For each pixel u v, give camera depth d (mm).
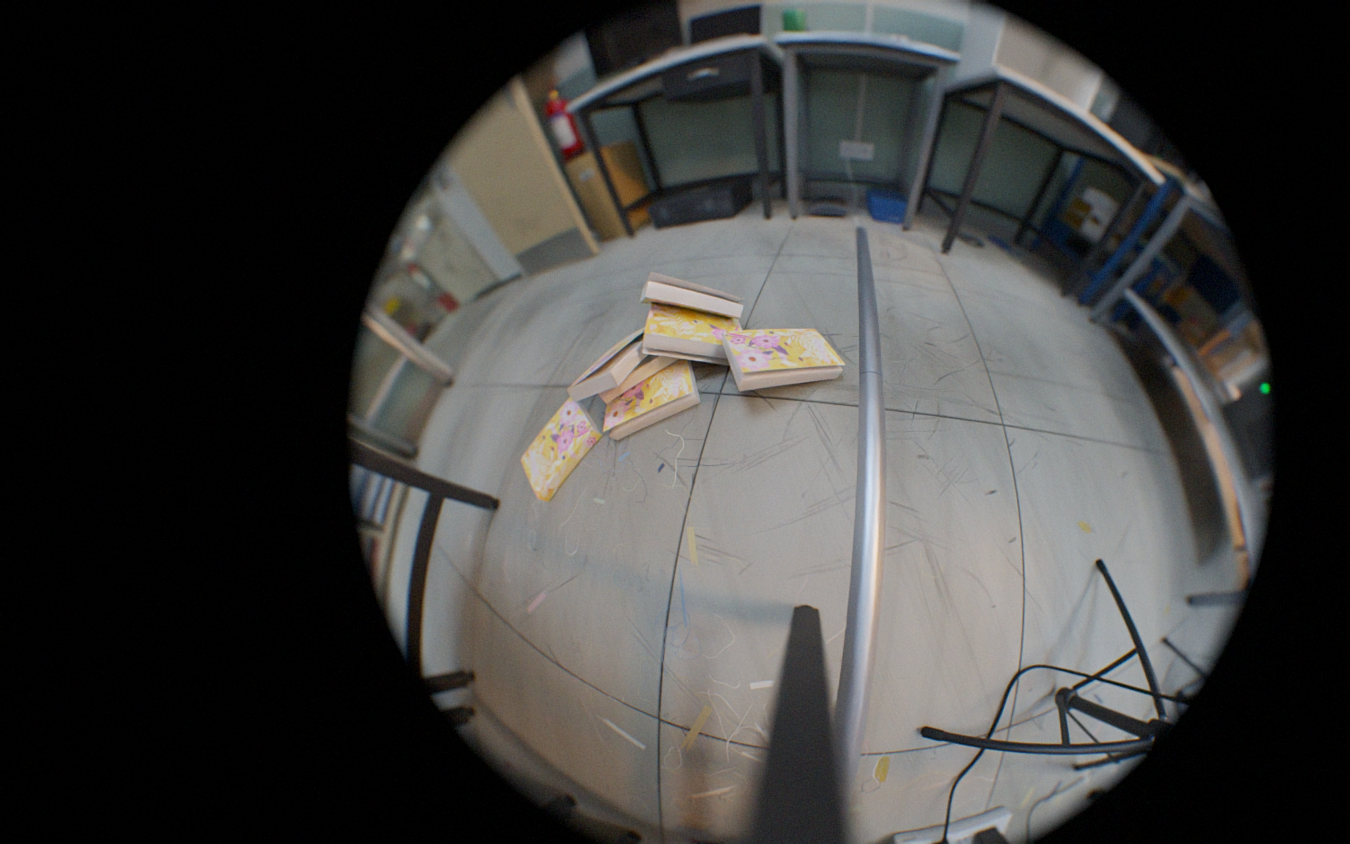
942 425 436
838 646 279
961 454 410
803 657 143
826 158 870
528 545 301
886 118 635
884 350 515
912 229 898
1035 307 673
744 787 155
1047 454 410
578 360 515
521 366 523
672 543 337
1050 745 94
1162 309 797
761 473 392
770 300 591
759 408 445
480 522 298
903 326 555
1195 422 493
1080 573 295
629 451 402
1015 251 952
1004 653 252
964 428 434
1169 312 739
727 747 193
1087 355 581
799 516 363
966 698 224
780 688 99
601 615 270
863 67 405
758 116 484
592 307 630
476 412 443
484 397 471
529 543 302
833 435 423
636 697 215
